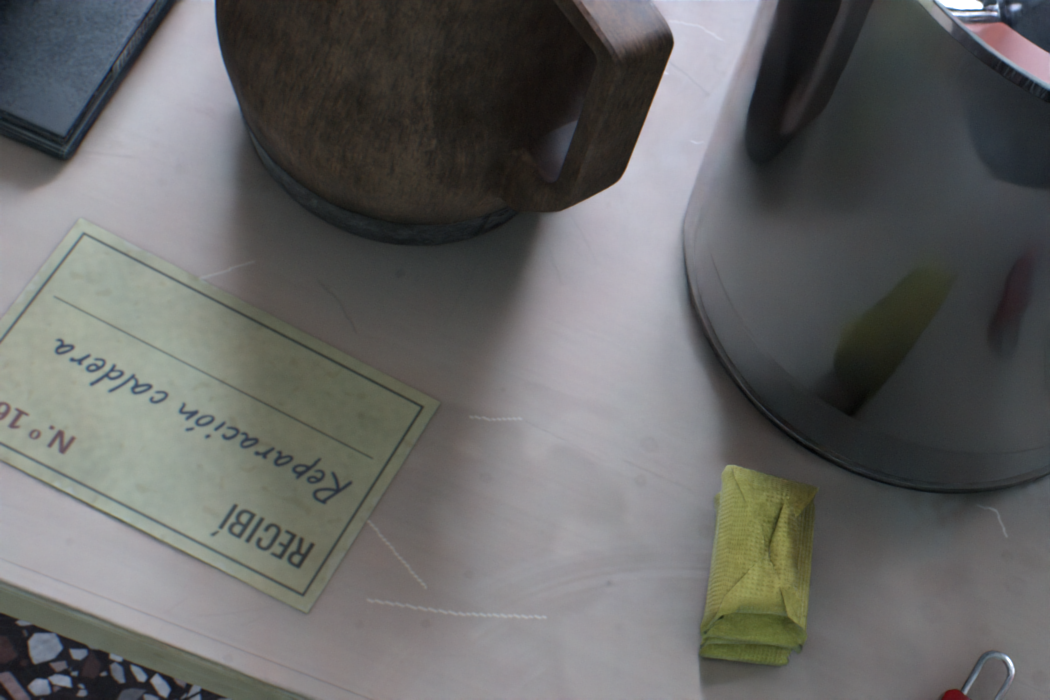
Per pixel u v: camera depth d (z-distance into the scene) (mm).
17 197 813
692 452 840
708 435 845
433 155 775
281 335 816
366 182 789
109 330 800
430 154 774
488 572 800
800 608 799
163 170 832
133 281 810
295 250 833
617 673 797
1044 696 837
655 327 858
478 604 794
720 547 795
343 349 821
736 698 805
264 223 834
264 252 829
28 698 1480
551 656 793
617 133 746
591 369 844
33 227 810
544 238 862
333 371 816
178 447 789
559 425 831
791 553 797
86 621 760
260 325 816
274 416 803
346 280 833
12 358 787
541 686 788
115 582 765
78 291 803
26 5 831
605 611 805
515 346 840
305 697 767
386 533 796
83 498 773
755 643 803
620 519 822
